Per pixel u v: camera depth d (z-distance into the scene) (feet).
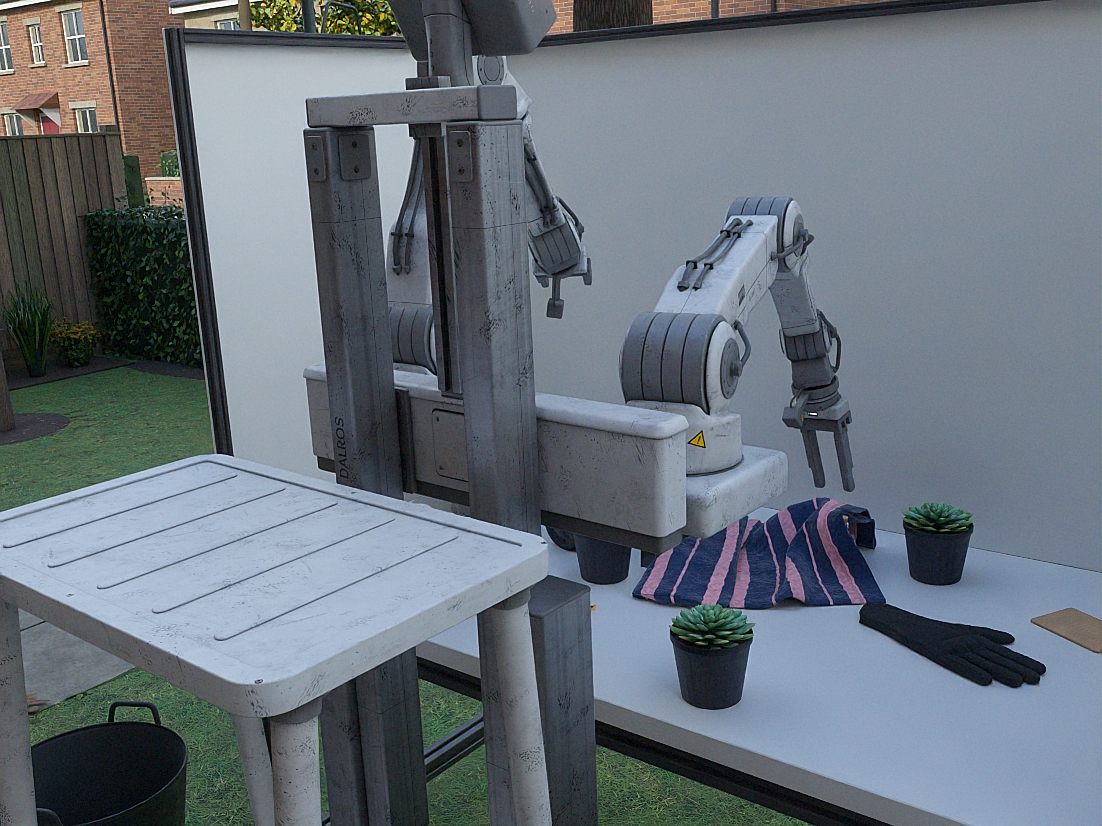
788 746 4.322
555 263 5.191
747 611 5.500
